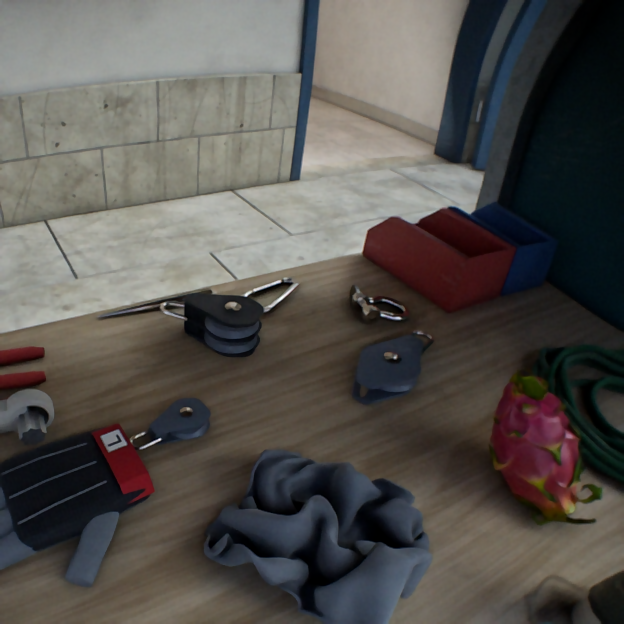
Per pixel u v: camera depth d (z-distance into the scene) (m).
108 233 1.692
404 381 0.485
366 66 2.911
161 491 0.409
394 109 2.837
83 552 0.353
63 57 1.483
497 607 0.332
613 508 0.393
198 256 1.575
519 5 2.033
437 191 2.077
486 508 0.399
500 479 0.421
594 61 0.607
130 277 1.470
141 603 0.340
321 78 3.324
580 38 0.615
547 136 0.662
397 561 0.297
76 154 1.672
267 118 1.880
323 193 2.000
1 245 1.617
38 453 0.413
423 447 0.450
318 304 0.627
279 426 0.467
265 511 0.380
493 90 2.090
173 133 1.768
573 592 0.336
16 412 0.431
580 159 0.632
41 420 0.435
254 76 1.756
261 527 0.341
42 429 0.427
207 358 0.542
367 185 2.086
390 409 0.486
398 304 0.614
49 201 1.729
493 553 0.366
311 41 1.744
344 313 0.612
